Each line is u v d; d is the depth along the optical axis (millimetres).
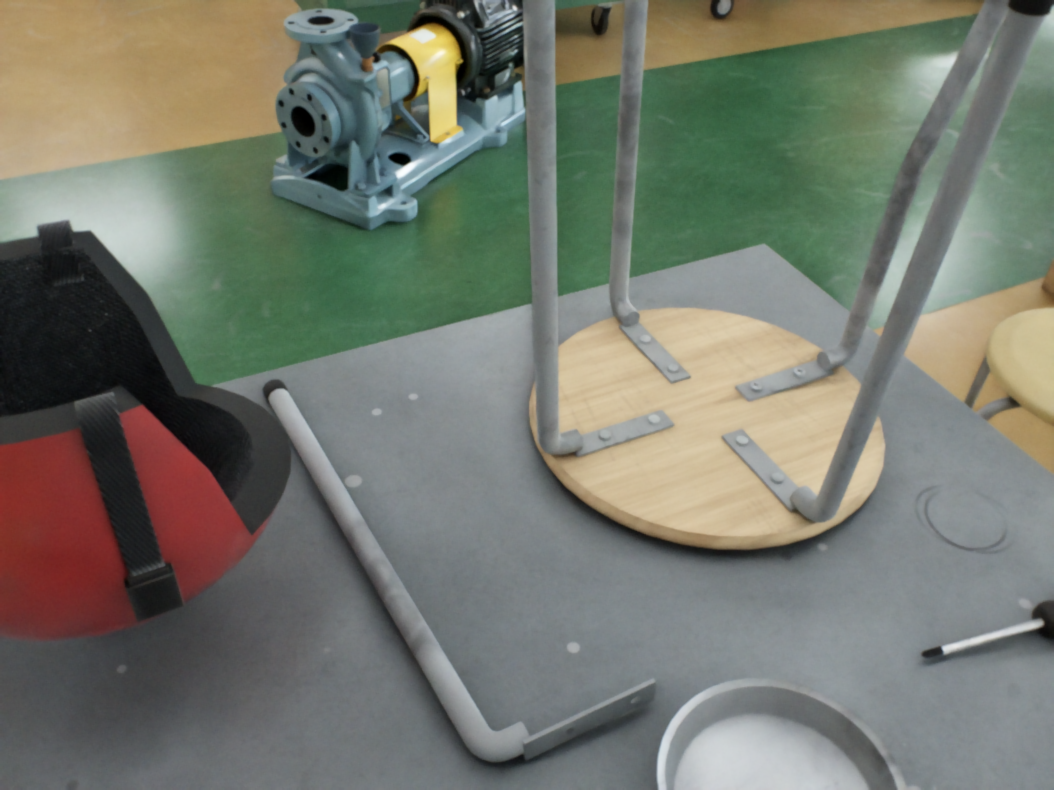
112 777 631
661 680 699
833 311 1059
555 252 698
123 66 3336
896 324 638
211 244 2488
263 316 2258
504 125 3006
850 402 908
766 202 2745
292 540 788
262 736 656
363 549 760
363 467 854
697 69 3469
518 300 2340
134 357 724
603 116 3145
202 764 640
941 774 650
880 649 725
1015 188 2855
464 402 925
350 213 2563
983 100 534
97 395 540
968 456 889
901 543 806
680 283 1092
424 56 2666
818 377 930
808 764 639
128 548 564
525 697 685
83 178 2729
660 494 810
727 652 719
